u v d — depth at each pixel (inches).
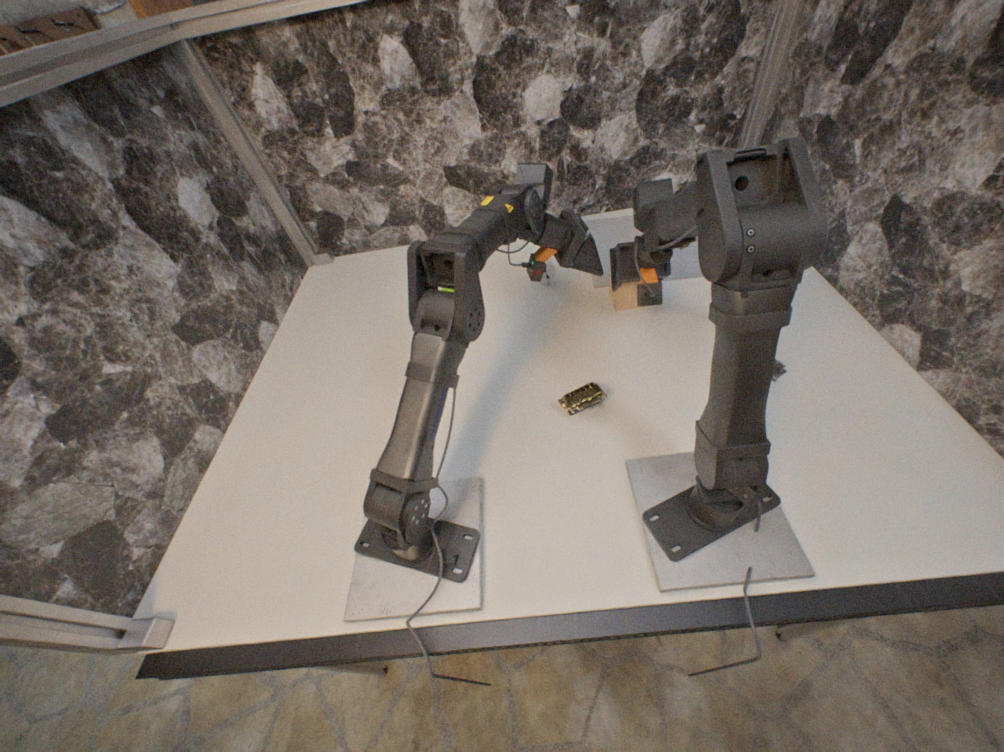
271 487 27.93
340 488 27.08
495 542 23.21
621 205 45.53
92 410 22.77
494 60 34.61
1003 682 41.75
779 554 20.11
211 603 23.27
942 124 22.98
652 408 27.67
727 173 13.67
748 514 21.20
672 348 31.00
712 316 15.97
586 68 35.45
